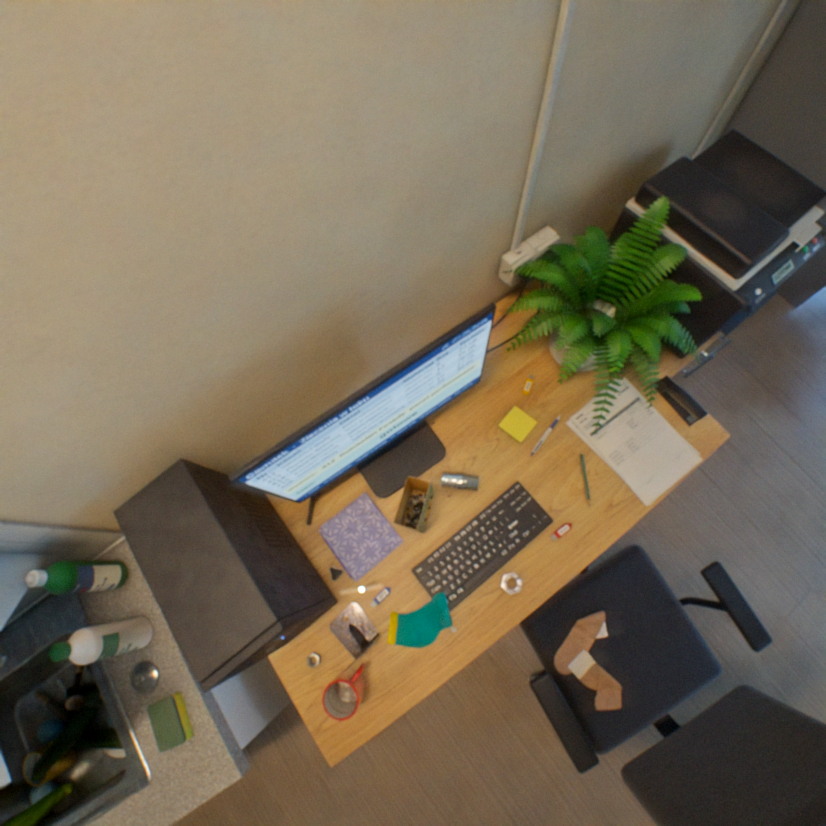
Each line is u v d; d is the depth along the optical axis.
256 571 0.674
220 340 0.627
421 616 0.918
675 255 0.800
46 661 0.875
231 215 0.474
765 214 0.826
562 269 0.868
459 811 1.345
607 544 0.932
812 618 1.423
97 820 0.692
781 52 0.940
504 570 0.937
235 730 0.780
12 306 0.389
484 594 0.923
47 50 0.261
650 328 0.819
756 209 0.833
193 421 0.743
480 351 0.795
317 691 0.886
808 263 1.699
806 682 1.350
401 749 1.435
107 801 0.702
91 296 0.440
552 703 0.901
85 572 0.745
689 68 0.803
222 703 0.802
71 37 0.264
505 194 0.785
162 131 0.359
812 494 1.579
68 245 0.382
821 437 1.653
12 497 0.589
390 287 0.800
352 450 0.823
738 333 1.862
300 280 0.634
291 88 0.399
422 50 0.448
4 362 0.427
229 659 0.603
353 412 0.670
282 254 0.571
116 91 0.311
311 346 0.793
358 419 0.708
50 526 0.697
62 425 0.552
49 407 0.515
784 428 1.686
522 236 0.965
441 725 1.451
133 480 0.764
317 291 0.679
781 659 1.390
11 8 0.228
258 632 0.612
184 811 0.691
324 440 0.694
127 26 0.281
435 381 0.782
